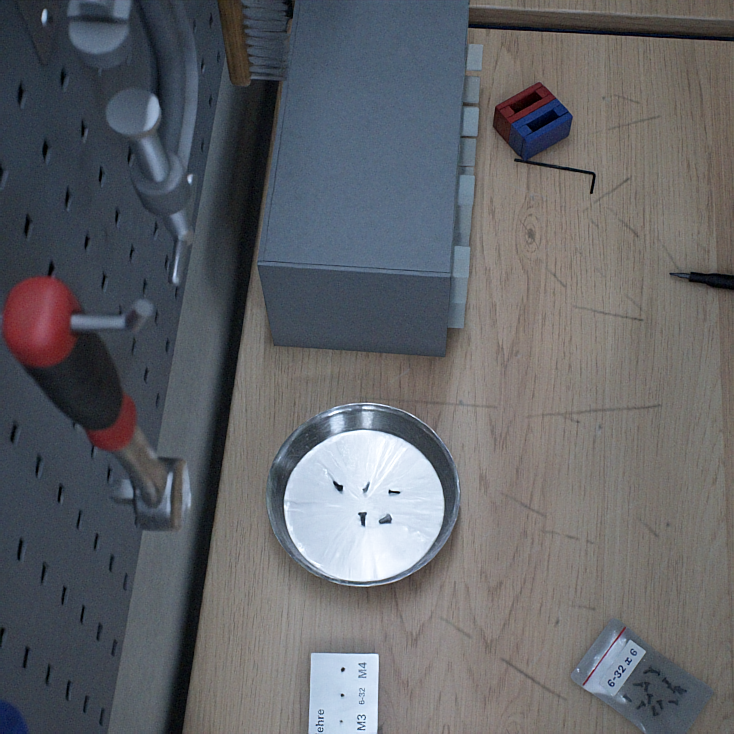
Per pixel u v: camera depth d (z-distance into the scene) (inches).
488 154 45.22
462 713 36.68
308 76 40.12
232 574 38.70
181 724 39.58
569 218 43.95
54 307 15.87
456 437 40.47
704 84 46.31
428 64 40.19
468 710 36.71
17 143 19.33
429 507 38.97
